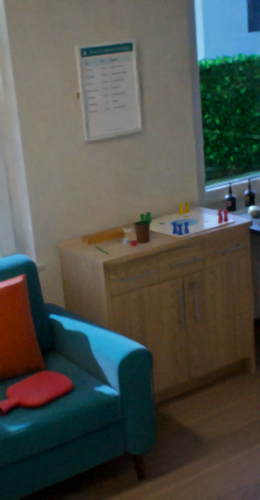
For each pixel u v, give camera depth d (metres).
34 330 3.365
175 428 3.737
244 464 3.402
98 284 3.628
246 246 3.995
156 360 3.834
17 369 3.274
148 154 4.083
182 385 4.054
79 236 3.963
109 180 3.989
